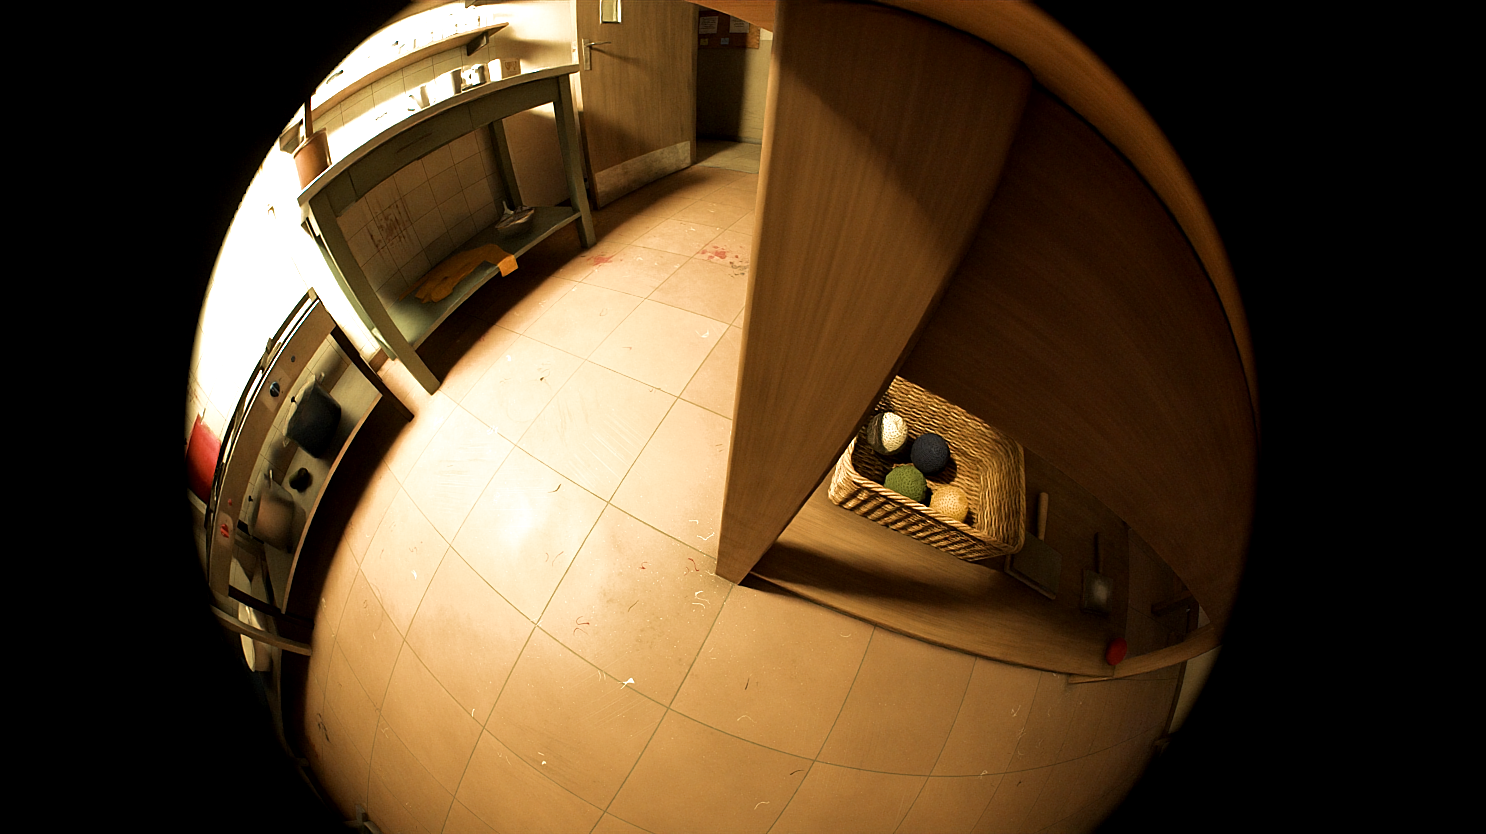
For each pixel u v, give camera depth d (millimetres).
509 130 891
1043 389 76
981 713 467
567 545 672
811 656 580
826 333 95
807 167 57
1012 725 424
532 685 508
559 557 657
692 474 772
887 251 65
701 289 1121
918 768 417
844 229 66
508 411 839
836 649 586
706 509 732
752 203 1596
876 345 90
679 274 1169
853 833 336
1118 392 54
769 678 557
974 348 82
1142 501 64
